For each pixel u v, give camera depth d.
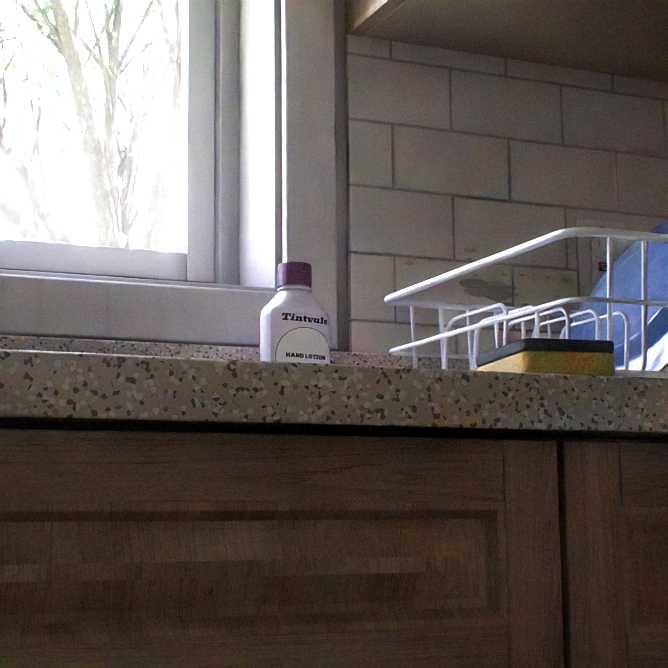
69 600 0.645
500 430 0.740
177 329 1.323
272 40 1.432
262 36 1.463
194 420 0.655
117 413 0.639
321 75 1.428
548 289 1.512
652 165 1.597
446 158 1.482
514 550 0.742
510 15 1.405
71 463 0.650
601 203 1.559
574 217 1.541
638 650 0.766
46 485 0.643
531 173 1.525
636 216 1.577
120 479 0.658
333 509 0.704
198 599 0.672
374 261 1.428
